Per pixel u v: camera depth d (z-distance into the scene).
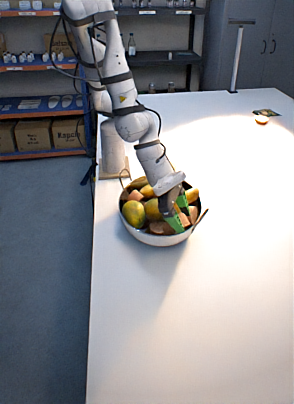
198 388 0.497
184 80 2.852
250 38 2.316
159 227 0.781
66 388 1.097
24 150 2.482
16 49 2.471
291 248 0.762
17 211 1.951
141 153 0.674
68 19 0.601
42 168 2.414
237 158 1.163
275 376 0.512
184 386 0.499
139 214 0.762
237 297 0.641
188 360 0.534
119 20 2.512
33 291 1.442
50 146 2.507
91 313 0.609
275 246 0.768
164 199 0.680
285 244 0.774
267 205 0.912
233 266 0.712
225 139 1.308
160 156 0.679
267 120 1.427
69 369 1.151
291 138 1.318
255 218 0.861
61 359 1.182
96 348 0.550
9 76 2.556
